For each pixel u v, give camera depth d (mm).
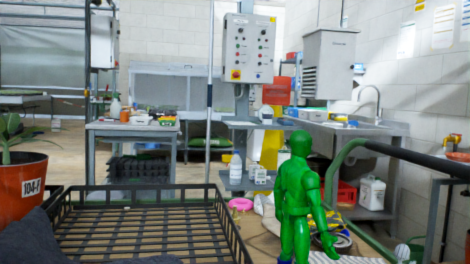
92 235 812
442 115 2443
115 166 3118
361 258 719
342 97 2098
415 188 2701
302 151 533
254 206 1019
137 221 909
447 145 2390
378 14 3254
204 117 5255
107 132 2668
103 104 5908
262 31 2047
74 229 840
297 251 532
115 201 1028
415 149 2713
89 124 2624
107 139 2783
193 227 874
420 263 2086
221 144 5558
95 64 2720
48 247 666
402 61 2894
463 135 2254
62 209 969
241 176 2255
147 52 5718
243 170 2310
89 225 859
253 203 1092
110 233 828
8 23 9834
